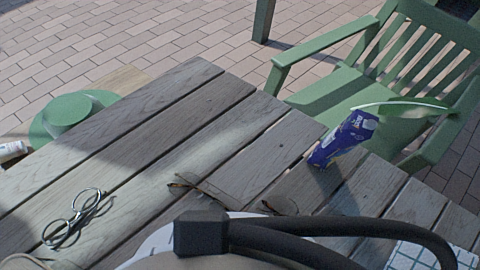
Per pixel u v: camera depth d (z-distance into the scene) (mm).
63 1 2009
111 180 464
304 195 468
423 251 403
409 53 917
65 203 436
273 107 572
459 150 1386
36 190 444
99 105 808
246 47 1748
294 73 1636
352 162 508
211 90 589
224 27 1859
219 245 59
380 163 509
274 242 58
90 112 765
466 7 2227
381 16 904
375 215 451
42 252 387
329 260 54
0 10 1948
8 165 756
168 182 469
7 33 1768
